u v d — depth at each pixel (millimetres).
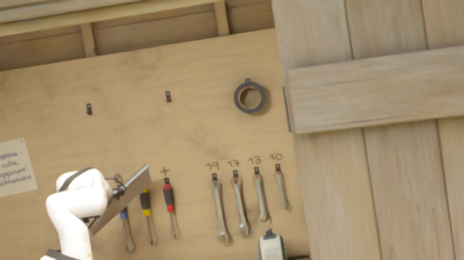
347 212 1641
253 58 4080
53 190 4204
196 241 4216
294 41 1608
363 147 1613
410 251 1627
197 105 4121
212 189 4176
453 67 1531
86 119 4149
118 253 4238
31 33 4165
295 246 4202
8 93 4144
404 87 1555
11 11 1671
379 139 1604
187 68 4097
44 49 4174
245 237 4205
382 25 1568
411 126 1587
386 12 1562
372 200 1628
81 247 3218
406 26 1559
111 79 4117
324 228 1656
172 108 4127
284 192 4166
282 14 1605
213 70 4095
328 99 1590
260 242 3987
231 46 4076
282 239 4002
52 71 4121
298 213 4179
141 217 4208
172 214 4201
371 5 1566
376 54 1579
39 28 1694
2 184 4208
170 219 4205
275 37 4063
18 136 4172
